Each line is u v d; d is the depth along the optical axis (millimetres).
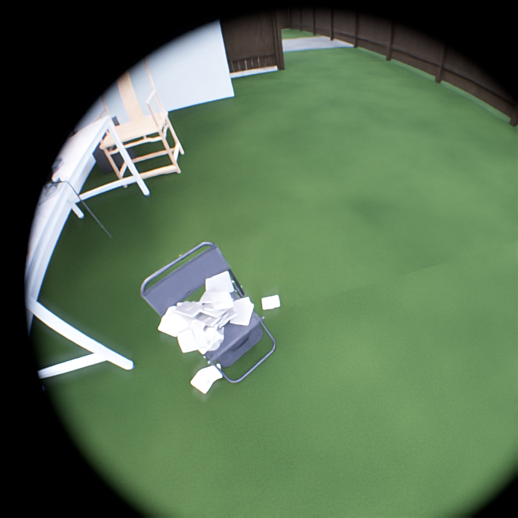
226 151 2594
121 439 1076
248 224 1893
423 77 4185
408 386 1184
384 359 1267
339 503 927
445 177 2163
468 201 1961
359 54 5470
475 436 1031
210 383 1220
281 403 1169
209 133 2913
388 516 885
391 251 1677
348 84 3835
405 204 1953
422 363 1244
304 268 1627
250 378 1242
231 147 2641
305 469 1008
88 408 1155
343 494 946
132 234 1911
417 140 2585
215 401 1183
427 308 1421
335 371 1244
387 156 2388
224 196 2116
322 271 1606
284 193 2095
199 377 1239
